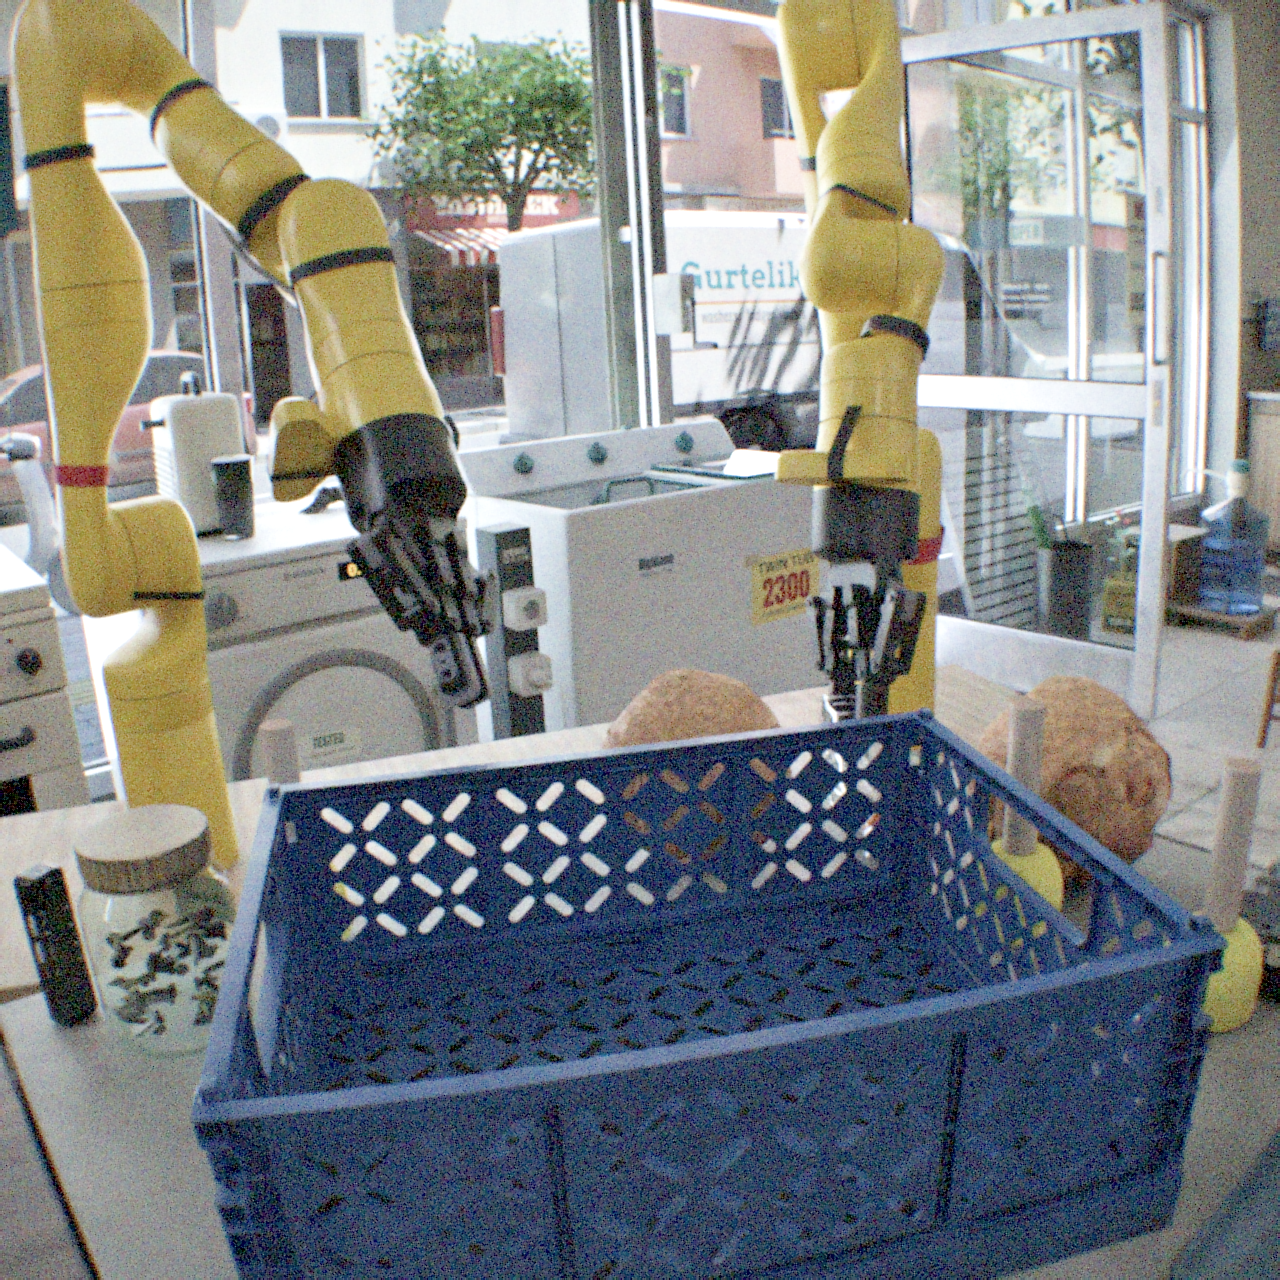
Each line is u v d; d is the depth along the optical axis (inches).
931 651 46.40
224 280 98.91
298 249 27.98
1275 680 124.35
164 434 78.20
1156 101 116.91
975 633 153.41
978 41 130.64
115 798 103.07
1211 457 214.12
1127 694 138.73
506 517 94.14
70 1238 16.50
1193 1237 14.45
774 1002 22.48
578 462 104.19
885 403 30.75
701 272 313.46
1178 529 181.55
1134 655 136.98
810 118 38.40
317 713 76.65
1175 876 25.96
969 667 155.36
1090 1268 14.93
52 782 66.58
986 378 143.05
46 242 32.02
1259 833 106.49
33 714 65.15
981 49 130.71
